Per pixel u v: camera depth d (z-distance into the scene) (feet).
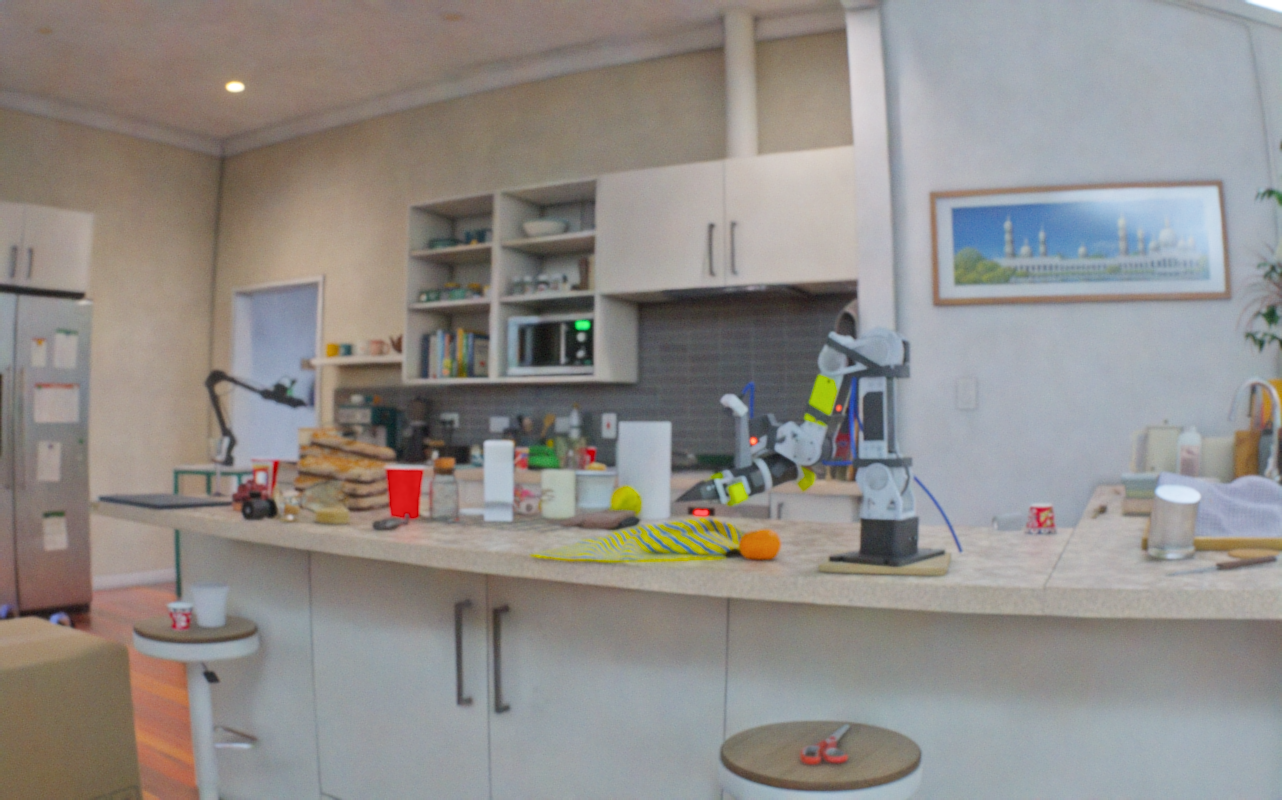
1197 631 4.619
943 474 12.334
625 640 6.370
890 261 12.597
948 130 12.371
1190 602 3.837
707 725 6.061
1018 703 5.110
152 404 20.327
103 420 19.156
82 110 18.155
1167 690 4.680
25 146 17.170
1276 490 5.301
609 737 6.406
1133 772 4.736
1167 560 4.759
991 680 5.199
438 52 16.778
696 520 5.861
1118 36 11.174
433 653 7.159
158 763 9.245
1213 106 10.555
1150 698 4.727
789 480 5.422
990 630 5.221
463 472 15.449
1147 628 4.767
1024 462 11.808
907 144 12.655
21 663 6.673
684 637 6.163
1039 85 11.741
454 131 18.387
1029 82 11.808
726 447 15.458
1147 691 4.739
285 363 23.912
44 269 15.929
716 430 15.551
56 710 6.918
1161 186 10.882
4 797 6.297
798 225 13.619
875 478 4.980
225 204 21.809
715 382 15.583
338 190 19.883
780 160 13.768
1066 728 4.958
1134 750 4.746
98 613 16.521
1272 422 8.404
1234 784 4.420
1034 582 4.329
